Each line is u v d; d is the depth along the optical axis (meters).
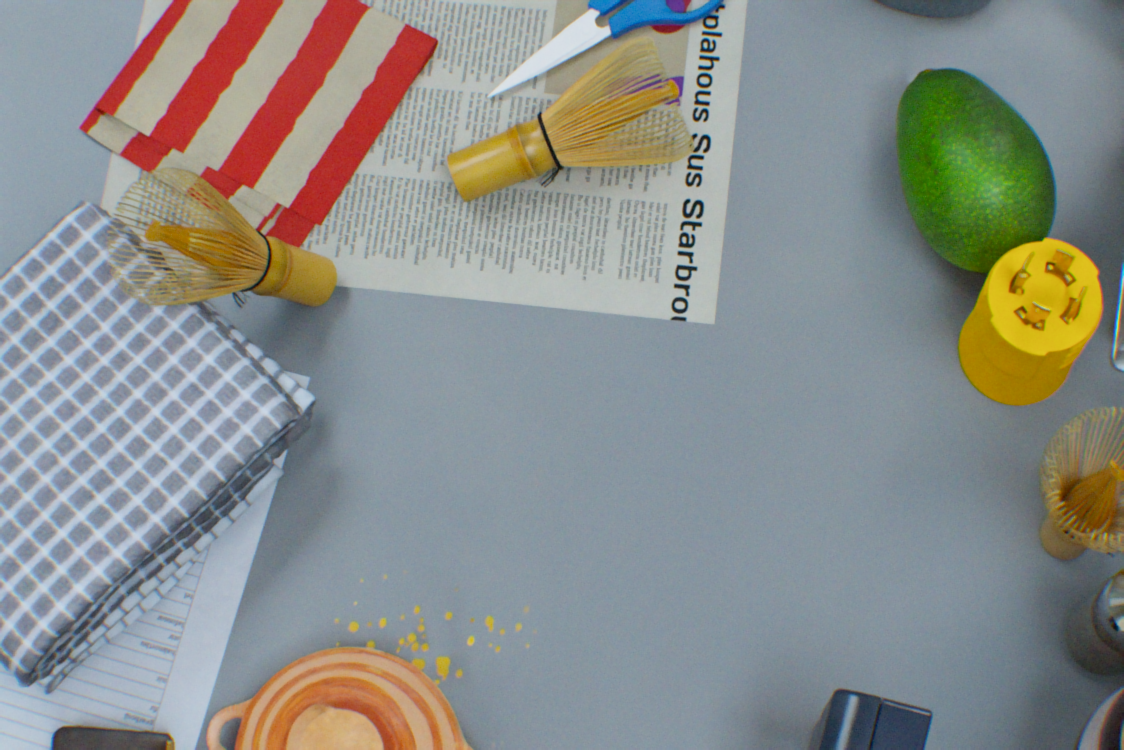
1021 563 0.922
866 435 0.943
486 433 0.950
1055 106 0.989
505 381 0.957
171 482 0.882
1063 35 1.001
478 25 1.013
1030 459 0.936
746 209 0.978
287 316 0.970
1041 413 0.943
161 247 0.983
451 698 0.913
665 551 0.930
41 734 0.914
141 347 0.904
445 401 0.955
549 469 0.943
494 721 0.909
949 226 0.917
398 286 0.973
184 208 0.989
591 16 1.006
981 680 0.906
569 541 0.933
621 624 0.921
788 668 0.912
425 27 1.013
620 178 0.985
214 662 0.921
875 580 0.922
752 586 0.924
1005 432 0.941
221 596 0.931
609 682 0.913
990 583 0.920
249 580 0.933
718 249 0.972
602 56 1.005
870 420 0.945
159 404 0.895
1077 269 0.883
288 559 0.935
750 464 0.941
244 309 0.972
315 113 0.997
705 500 0.936
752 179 0.983
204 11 1.012
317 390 0.959
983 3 0.999
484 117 0.997
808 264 0.969
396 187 0.988
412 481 0.944
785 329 0.960
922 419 0.944
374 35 1.002
